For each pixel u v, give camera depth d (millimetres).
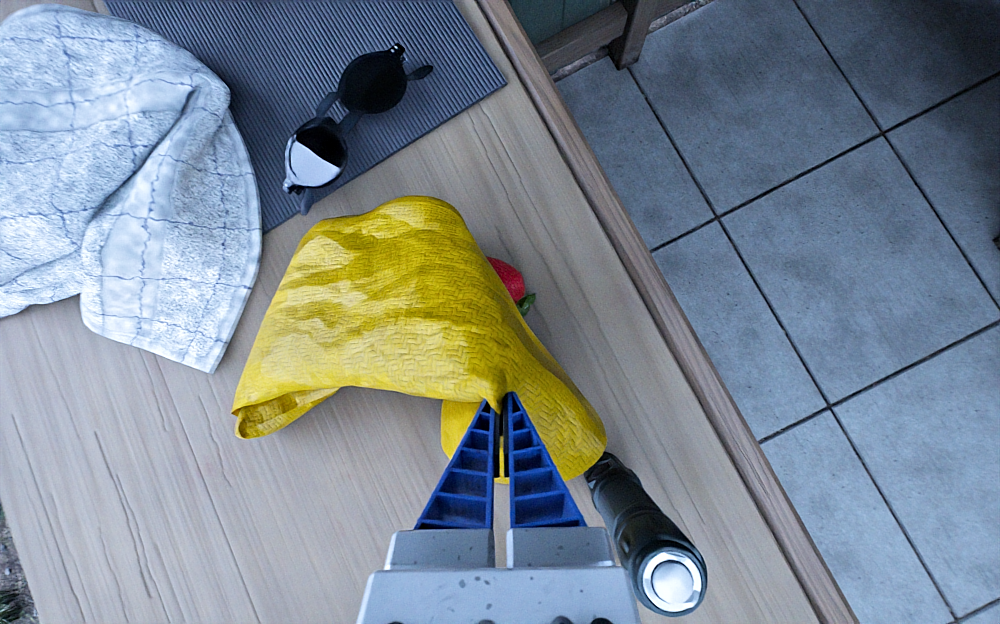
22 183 253
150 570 284
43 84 267
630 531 152
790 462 1102
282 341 239
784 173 1179
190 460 289
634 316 280
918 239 1138
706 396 272
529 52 304
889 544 1067
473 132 300
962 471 1074
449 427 228
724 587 260
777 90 1204
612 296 282
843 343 1124
